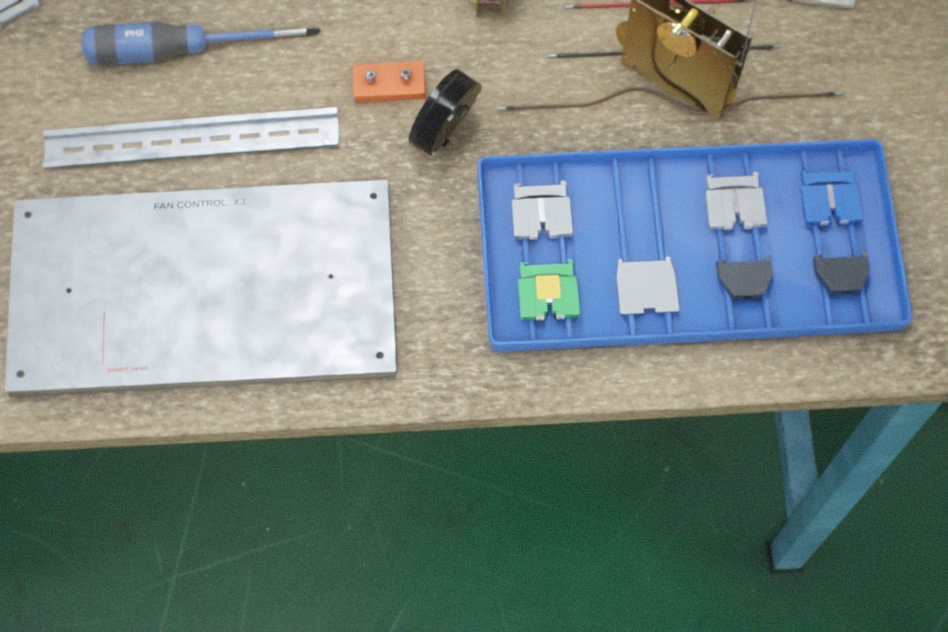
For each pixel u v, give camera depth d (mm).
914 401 1289
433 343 1289
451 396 1273
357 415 1267
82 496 2070
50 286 1291
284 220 1313
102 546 2046
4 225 1326
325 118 1362
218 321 1280
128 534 2052
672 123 1362
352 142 1355
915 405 1428
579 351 1288
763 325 1293
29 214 1330
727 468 2087
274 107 1367
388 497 2072
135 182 1340
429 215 1330
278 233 1308
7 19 1393
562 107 1366
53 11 1401
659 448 2097
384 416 1267
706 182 1331
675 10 1311
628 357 1286
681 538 2053
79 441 1261
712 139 1357
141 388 1270
